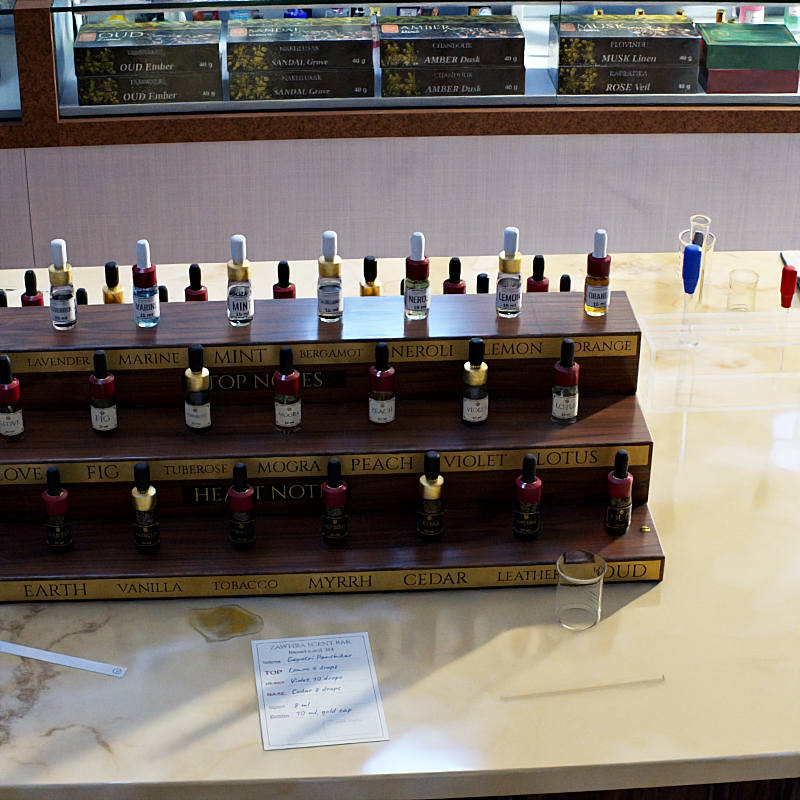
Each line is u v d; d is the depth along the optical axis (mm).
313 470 1712
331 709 1536
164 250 3587
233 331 1760
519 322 1779
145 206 3535
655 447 1901
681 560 1726
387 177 3539
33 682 1562
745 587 1688
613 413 1767
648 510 1746
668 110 3498
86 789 1453
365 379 1771
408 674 1579
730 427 1936
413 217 3586
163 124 3445
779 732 1509
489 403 1782
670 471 1861
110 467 1696
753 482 1843
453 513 1741
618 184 3578
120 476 1702
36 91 3392
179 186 3519
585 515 1739
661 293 2205
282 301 1814
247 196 3540
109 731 1509
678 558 1729
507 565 1673
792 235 3660
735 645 1612
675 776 1487
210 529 1716
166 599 1670
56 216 3533
